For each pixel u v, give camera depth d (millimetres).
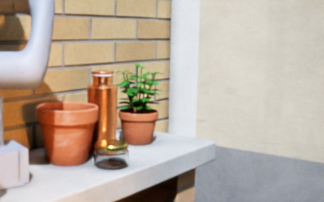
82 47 1483
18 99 1304
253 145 1718
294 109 1620
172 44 1865
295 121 1622
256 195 1730
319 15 1539
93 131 1298
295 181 1642
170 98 1895
